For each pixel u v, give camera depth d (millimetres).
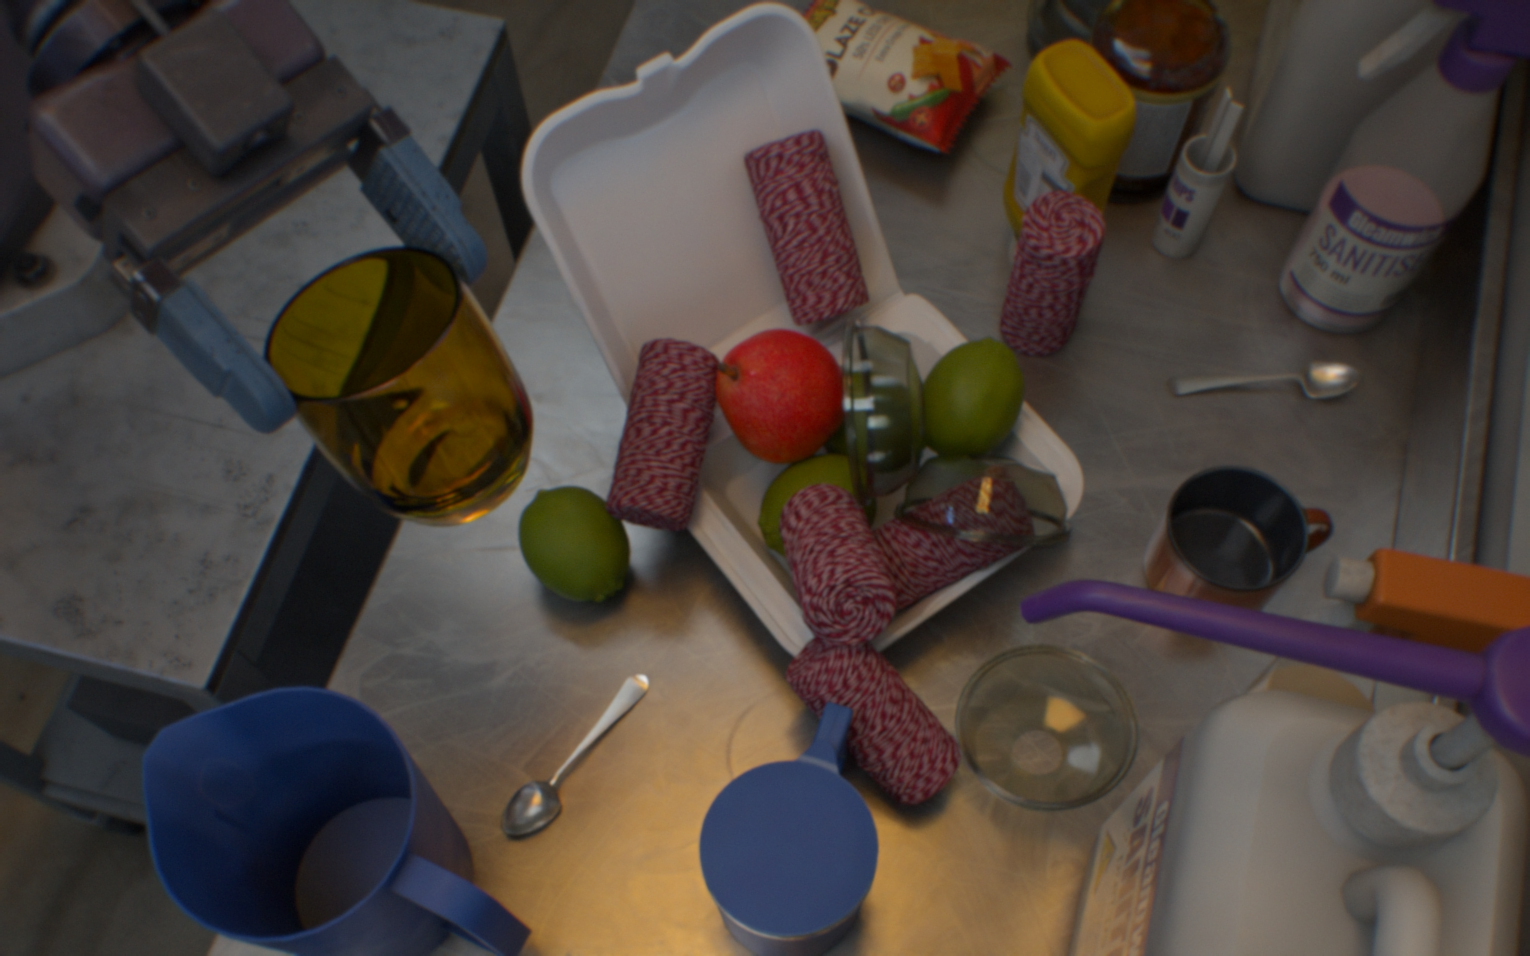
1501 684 363
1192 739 514
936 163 876
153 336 819
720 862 597
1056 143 731
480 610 755
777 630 705
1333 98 768
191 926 1548
